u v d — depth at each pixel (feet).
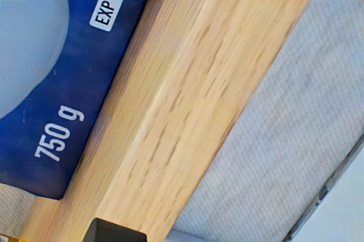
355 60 1.434
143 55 0.869
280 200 1.667
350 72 1.451
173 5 0.790
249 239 1.749
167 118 0.718
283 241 1.733
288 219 1.701
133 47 0.976
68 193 1.109
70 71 1.046
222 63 0.676
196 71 0.683
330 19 1.384
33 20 1.011
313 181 1.627
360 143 1.533
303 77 1.466
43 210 1.400
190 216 1.716
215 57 0.673
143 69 0.834
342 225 1.662
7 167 1.118
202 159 0.746
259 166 1.612
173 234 1.730
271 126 1.544
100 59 1.039
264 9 0.640
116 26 1.018
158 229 0.810
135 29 1.020
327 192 1.613
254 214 1.699
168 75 0.692
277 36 0.655
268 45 0.661
